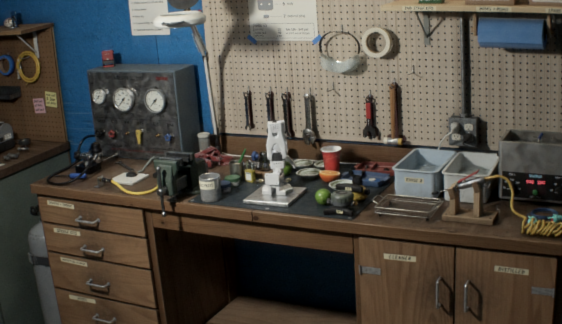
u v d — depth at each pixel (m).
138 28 3.512
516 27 2.593
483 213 2.527
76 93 3.797
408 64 2.963
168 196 2.982
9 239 3.583
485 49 2.809
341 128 3.171
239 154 3.433
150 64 3.483
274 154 2.895
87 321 3.355
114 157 3.557
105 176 3.286
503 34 2.614
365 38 2.960
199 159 3.023
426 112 2.987
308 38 3.120
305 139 3.206
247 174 3.063
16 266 3.633
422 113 2.995
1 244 3.538
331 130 3.194
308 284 3.498
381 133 3.098
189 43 3.414
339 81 3.115
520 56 2.783
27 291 3.707
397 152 3.092
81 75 3.749
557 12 2.451
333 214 2.671
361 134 3.139
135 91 3.389
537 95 2.769
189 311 3.326
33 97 3.905
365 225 2.578
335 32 2.991
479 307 2.484
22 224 3.656
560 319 2.386
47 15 3.743
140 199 2.987
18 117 3.998
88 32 3.654
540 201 2.601
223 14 3.264
